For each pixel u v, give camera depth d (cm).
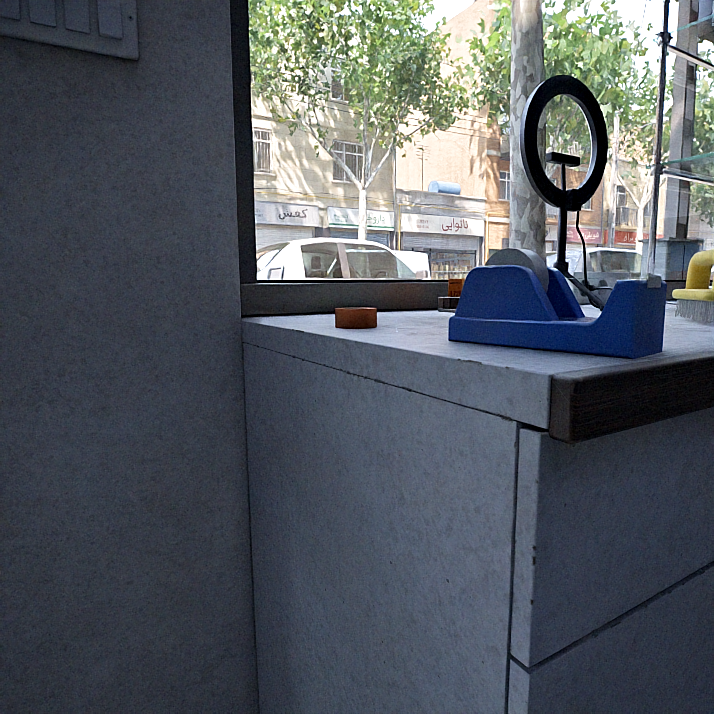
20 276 57.6
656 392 29.8
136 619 68.7
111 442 64.6
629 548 34.2
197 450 70.4
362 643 47.8
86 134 59.3
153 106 62.6
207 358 69.7
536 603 29.6
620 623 34.6
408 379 38.1
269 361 63.3
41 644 62.9
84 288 61.1
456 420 33.7
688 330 51.1
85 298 61.2
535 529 28.8
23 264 57.6
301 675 62.5
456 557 34.8
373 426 42.9
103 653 66.9
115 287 62.8
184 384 68.5
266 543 70.0
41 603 62.5
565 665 31.8
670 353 34.4
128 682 69.1
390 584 42.6
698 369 32.1
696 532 39.1
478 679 33.8
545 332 36.1
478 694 33.9
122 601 67.5
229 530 74.2
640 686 37.2
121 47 59.1
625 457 32.6
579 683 32.9
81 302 61.1
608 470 31.8
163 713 72.1
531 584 29.3
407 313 85.3
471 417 32.4
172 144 64.3
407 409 38.5
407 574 40.2
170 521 69.6
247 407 72.5
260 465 69.6
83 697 66.2
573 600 31.5
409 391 38.1
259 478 70.4
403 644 41.5
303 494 57.3
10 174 56.0
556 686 31.5
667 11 116.3
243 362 72.5
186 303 67.4
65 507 62.7
